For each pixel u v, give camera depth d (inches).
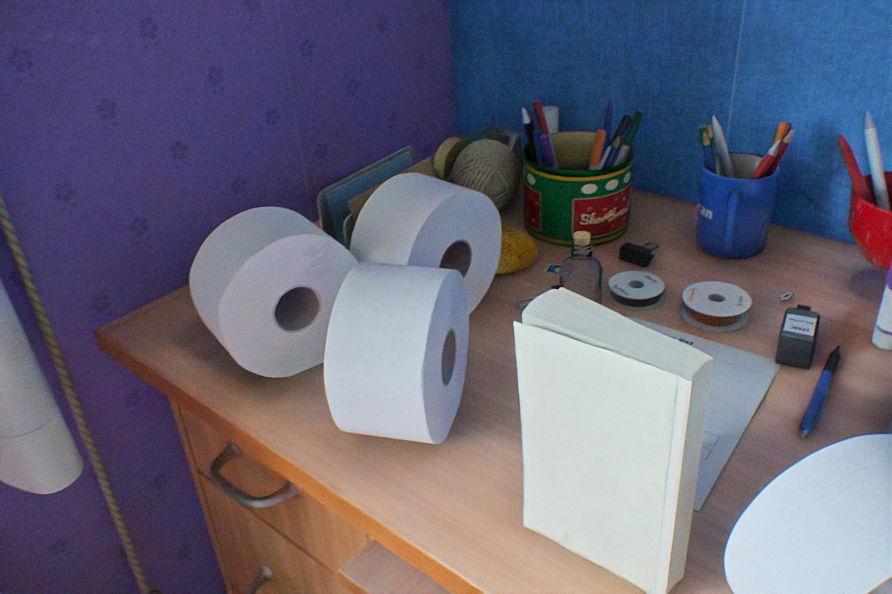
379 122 43.86
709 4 35.50
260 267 26.74
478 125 47.63
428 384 23.20
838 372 27.67
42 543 35.90
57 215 31.91
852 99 33.26
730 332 30.07
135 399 37.32
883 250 29.49
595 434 19.17
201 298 27.91
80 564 37.79
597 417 18.86
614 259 35.31
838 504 16.05
